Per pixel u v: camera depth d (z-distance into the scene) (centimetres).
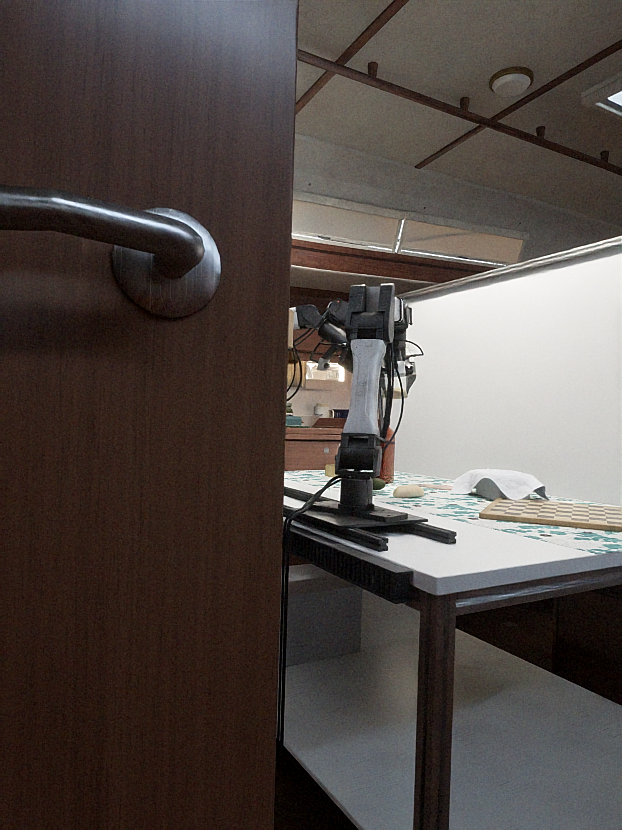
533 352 180.1
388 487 179.6
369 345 117.4
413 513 132.2
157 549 25.9
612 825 102.6
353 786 111.7
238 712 27.9
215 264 26.6
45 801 23.8
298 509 108.6
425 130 232.5
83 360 24.3
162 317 25.9
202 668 27.0
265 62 28.2
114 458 25.0
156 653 25.9
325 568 98.8
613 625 165.9
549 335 175.1
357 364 117.4
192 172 26.5
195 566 26.8
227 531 27.5
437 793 81.0
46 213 19.6
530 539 106.7
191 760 26.8
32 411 23.4
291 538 109.9
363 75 187.8
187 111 26.4
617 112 213.1
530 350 181.1
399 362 146.1
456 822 102.4
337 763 119.1
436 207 284.2
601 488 159.0
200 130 26.7
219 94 27.1
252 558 28.1
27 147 23.2
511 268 186.6
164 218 21.7
